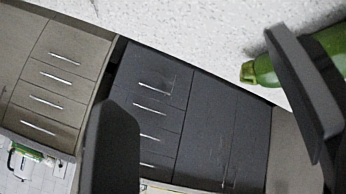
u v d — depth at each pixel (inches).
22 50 40.54
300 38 2.11
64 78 43.92
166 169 49.25
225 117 60.28
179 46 8.84
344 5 4.64
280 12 5.89
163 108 52.94
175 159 51.54
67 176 57.77
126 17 7.72
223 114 60.23
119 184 2.63
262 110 67.65
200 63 9.69
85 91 45.40
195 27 7.57
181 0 6.48
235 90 64.49
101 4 7.20
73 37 46.93
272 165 61.69
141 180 45.03
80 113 43.77
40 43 42.92
